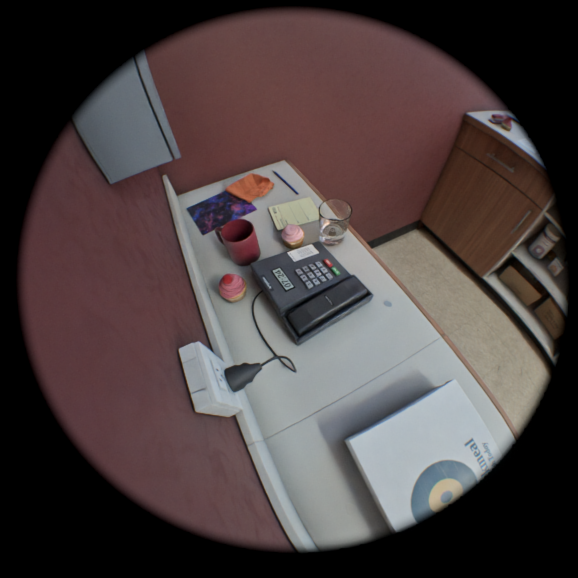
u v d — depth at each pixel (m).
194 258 0.598
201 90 0.602
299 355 0.492
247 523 0.193
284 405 0.442
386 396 0.440
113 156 0.232
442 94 0.953
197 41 0.498
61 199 0.145
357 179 1.160
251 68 0.611
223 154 0.778
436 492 0.296
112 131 0.213
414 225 1.820
